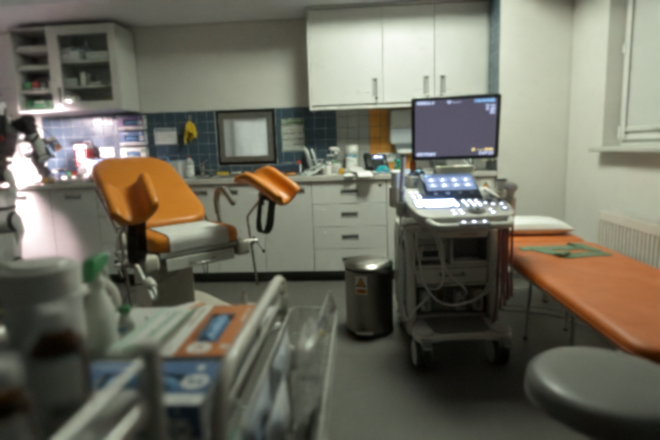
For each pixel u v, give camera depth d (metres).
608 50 2.819
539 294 3.203
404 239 2.352
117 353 0.456
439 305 2.381
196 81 4.063
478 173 3.449
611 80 2.844
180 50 4.031
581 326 2.628
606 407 0.829
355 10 3.581
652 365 0.975
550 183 3.428
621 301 1.535
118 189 1.986
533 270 1.972
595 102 2.972
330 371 0.895
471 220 1.979
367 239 3.596
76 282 0.747
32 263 0.730
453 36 3.567
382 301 2.539
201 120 4.105
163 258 2.215
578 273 1.882
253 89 4.044
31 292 0.692
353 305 2.570
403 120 3.873
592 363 0.991
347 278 2.590
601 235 2.693
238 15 3.792
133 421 0.418
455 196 2.205
